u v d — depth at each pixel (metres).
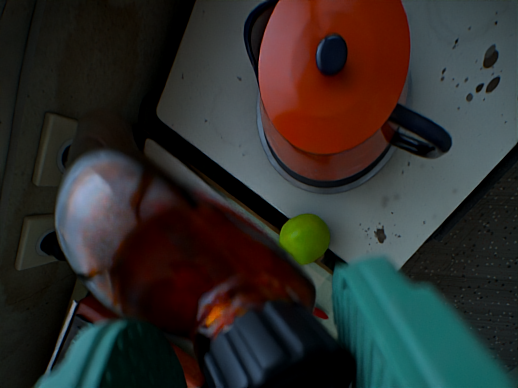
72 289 0.556
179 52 0.367
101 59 0.325
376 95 0.234
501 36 0.314
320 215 0.421
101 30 0.305
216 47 0.358
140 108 0.391
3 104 0.276
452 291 1.257
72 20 0.275
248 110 0.381
